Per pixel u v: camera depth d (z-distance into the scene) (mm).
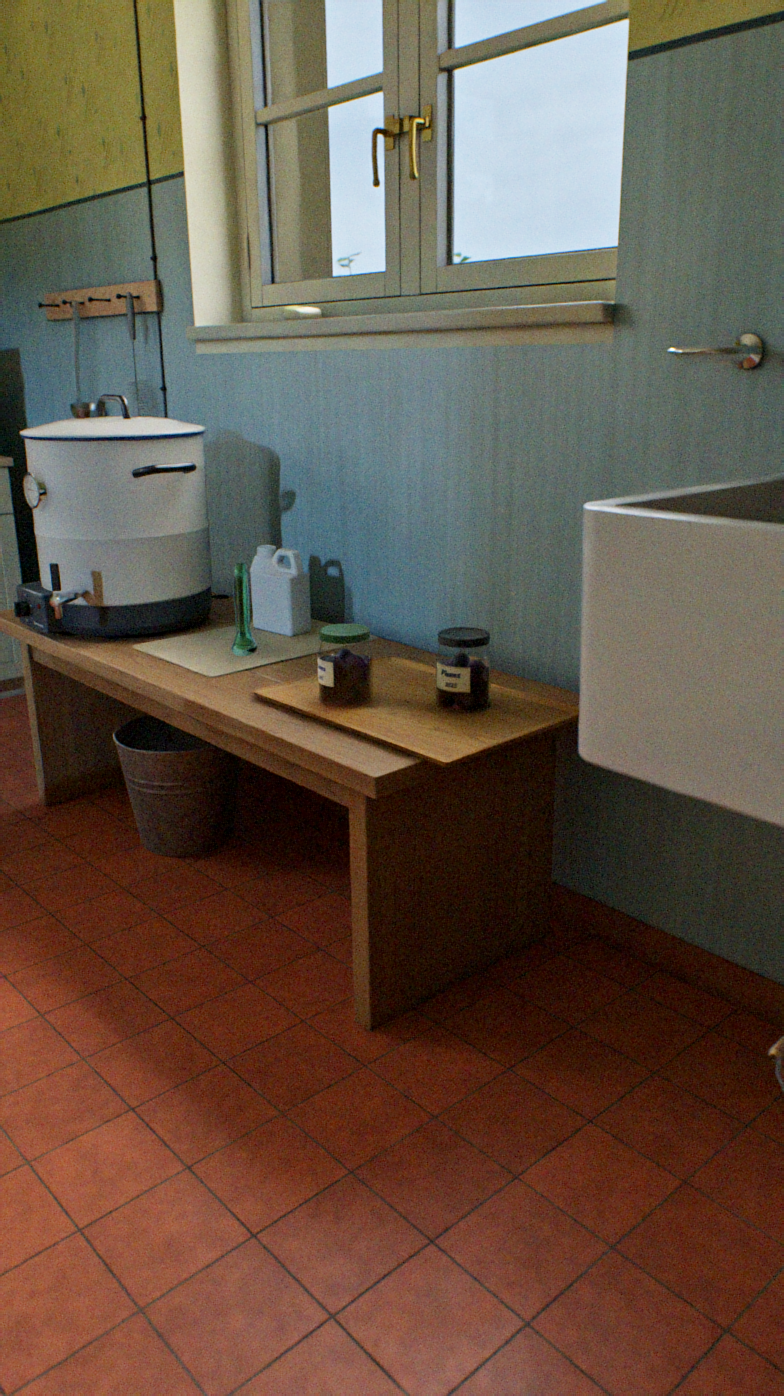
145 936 1882
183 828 2157
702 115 1396
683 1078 1496
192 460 2091
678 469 1537
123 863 2161
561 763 1835
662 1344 1090
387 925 1578
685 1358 1075
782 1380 1050
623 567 963
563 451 1688
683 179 1435
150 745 2308
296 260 2552
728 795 934
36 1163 1347
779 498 1208
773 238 1359
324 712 1630
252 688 1782
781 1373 1058
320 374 2105
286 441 2237
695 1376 1056
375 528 2078
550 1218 1253
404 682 1780
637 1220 1249
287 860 2167
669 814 1682
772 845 1552
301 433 2192
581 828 1832
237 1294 1154
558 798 1859
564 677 1788
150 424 2041
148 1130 1403
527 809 1753
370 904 1542
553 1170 1327
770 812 905
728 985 1659
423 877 1610
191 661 1936
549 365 1673
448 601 1964
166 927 1912
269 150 2330
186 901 2005
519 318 1662
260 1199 1285
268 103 2303
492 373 1766
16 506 3399
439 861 1628
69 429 1990
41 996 1705
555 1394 1038
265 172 2344
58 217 2782
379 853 1532
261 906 1984
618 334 1565
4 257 3078
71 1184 1312
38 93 2723
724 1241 1218
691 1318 1120
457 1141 1379
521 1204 1274
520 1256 1200
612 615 985
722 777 934
